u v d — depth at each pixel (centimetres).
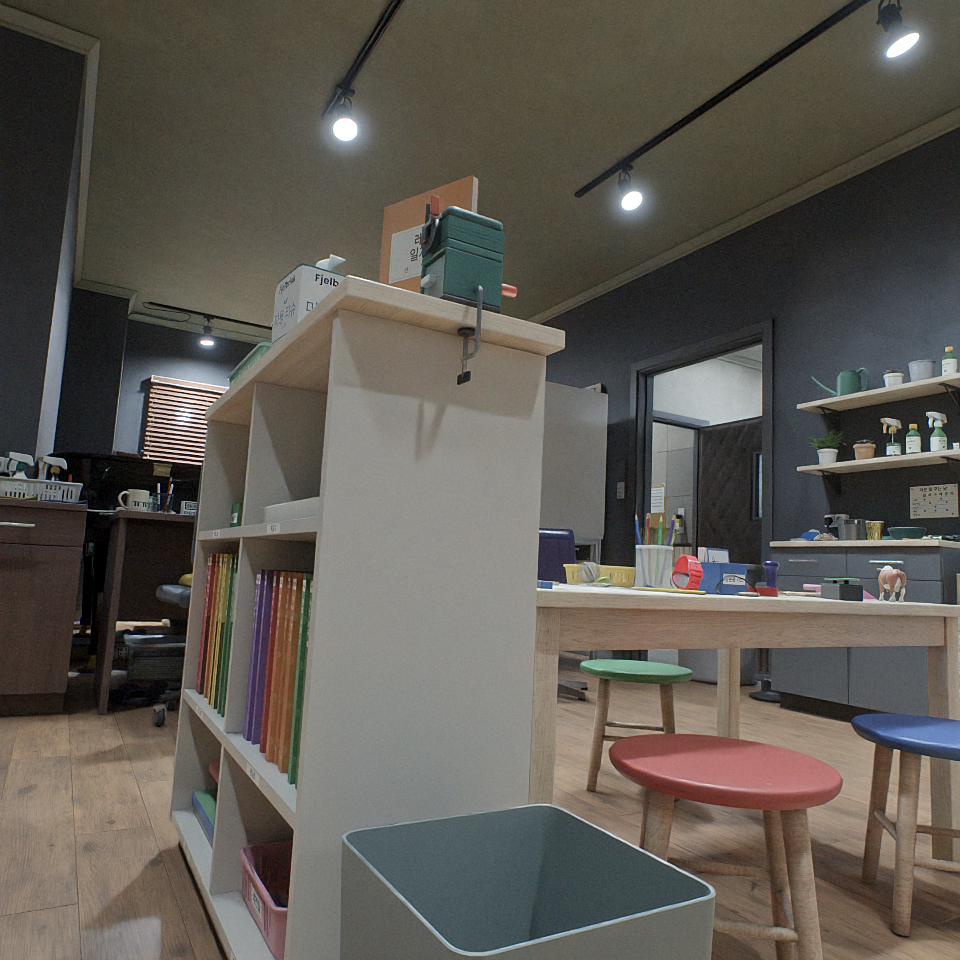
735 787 90.2
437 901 75.2
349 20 301.8
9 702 252.0
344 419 82.4
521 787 90.4
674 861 113.2
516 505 93.3
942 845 154.5
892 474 350.1
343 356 83.0
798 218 412.5
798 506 393.2
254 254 537.9
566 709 315.8
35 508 254.8
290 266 556.5
